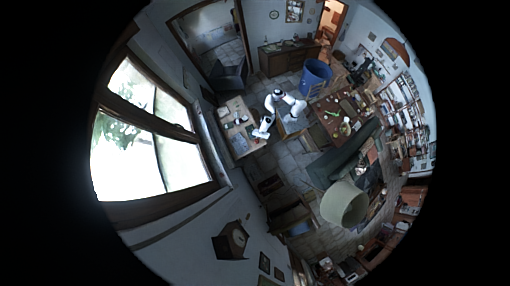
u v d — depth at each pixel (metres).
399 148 1.284
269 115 2.300
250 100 2.410
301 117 1.605
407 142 1.168
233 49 2.973
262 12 0.988
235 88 2.116
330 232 1.560
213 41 2.796
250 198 1.506
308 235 1.620
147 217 0.183
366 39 1.173
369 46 1.272
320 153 2.053
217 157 1.180
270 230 0.953
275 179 1.849
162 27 0.426
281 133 2.045
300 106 1.233
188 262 0.139
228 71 2.066
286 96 1.294
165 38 0.636
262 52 1.731
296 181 1.944
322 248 1.429
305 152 1.907
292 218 1.103
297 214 1.152
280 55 1.751
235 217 0.809
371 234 1.132
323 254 1.255
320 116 1.453
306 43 1.747
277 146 2.145
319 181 1.425
